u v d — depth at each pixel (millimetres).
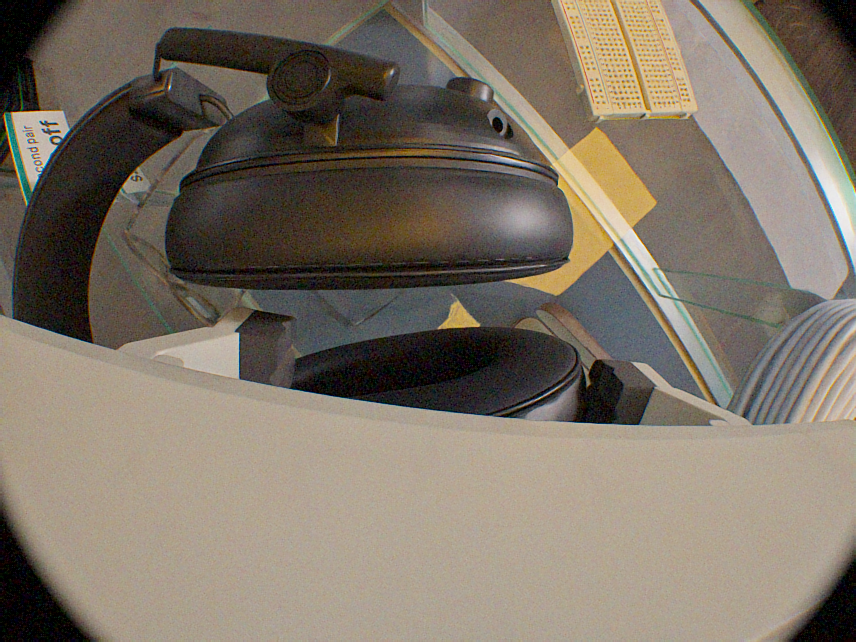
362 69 57
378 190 68
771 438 51
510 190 75
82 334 120
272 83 57
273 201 68
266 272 72
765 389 146
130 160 108
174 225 76
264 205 68
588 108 153
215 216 69
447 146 72
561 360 97
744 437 51
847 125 1049
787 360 142
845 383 116
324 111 62
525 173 82
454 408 77
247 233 68
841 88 1026
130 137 99
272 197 68
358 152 70
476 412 77
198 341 69
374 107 75
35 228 92
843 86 1024
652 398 89
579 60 147
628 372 96
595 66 148
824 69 1018
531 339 119
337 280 71
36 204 91
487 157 75
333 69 57
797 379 131
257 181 69
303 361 136
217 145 78
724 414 76
